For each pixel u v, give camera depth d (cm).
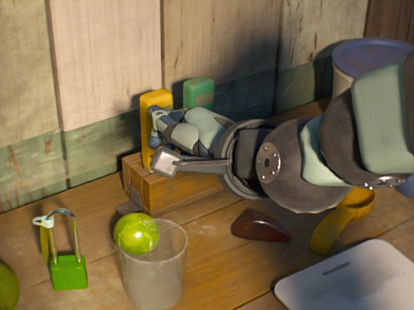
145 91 99.5
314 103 118.6
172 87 102.0
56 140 95.0
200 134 59.6
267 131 53.9
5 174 93.0
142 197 93.1
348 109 42.1
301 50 113.5
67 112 93.7
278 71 113.4
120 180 100.3
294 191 47.7
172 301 81.4
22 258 86.8
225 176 54.9
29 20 83.4
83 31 88.6
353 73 99.7
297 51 113.0
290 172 47.3
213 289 83.1
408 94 35.9
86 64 91.4
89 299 81.2
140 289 82.9
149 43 95.5
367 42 108.8
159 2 92.9
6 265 85.6
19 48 84.6
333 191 47.9
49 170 97.0
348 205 95.6
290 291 80.5
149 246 85.0
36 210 94.5
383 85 38.2
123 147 102.5
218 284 83.7
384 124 38.1
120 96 97.4
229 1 99.6
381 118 38.4
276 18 106.6
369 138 39.4
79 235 90.5
